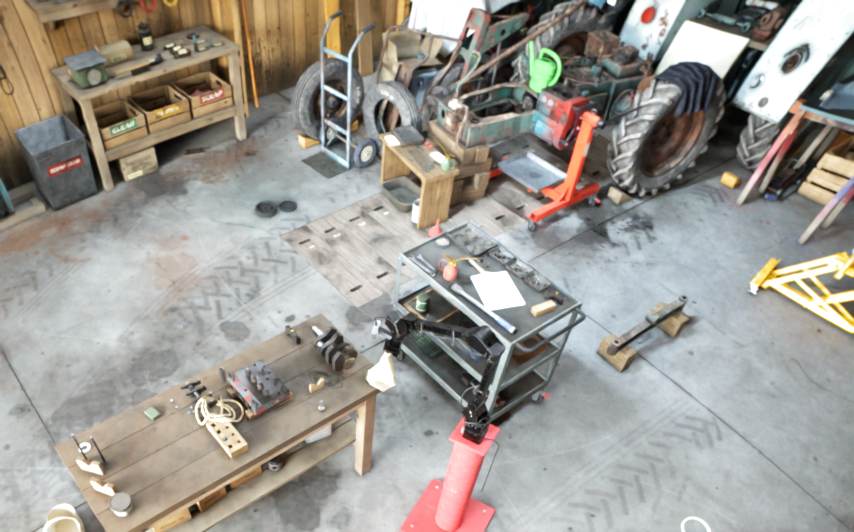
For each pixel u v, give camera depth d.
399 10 6.333
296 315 4.470
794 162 5.884
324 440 3.516
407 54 5.564
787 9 4.981
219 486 2.875
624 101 5.115
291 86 6.319
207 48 4.973
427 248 3.623
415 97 5.508
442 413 4.016
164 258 4.775
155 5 4.723
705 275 4.843
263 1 5.462
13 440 3.825
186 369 4.168
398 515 3.600
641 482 3.762
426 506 3.623
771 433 3.996
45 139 5.026
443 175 4.662
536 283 3.447
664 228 5.158
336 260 4.805
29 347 4.250
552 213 4.995
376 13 6.250
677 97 4.539
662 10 5.340
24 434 3.851
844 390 4.233
